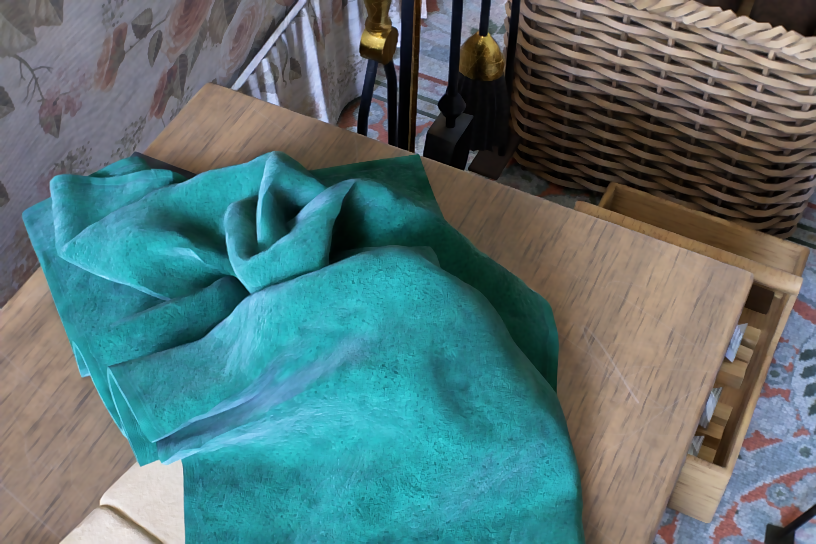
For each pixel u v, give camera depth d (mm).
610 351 700
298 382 609
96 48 907
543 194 1411
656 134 1301
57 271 722
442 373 606
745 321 1288
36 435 652
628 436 663
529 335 680
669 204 1290
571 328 710
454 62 1063
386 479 598
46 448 647
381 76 1537
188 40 1058
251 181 726
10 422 657
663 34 1196
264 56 1262
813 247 1371
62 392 671
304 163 792
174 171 781
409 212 686
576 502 624
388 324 613
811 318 1304
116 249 701
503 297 688
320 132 811
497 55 1139
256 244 674
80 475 637
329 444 617
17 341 692
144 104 1023
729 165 1282
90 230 715
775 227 1348
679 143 1290
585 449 657
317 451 619
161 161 786
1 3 773
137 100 1006
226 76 1179
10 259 902
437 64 1555
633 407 676
